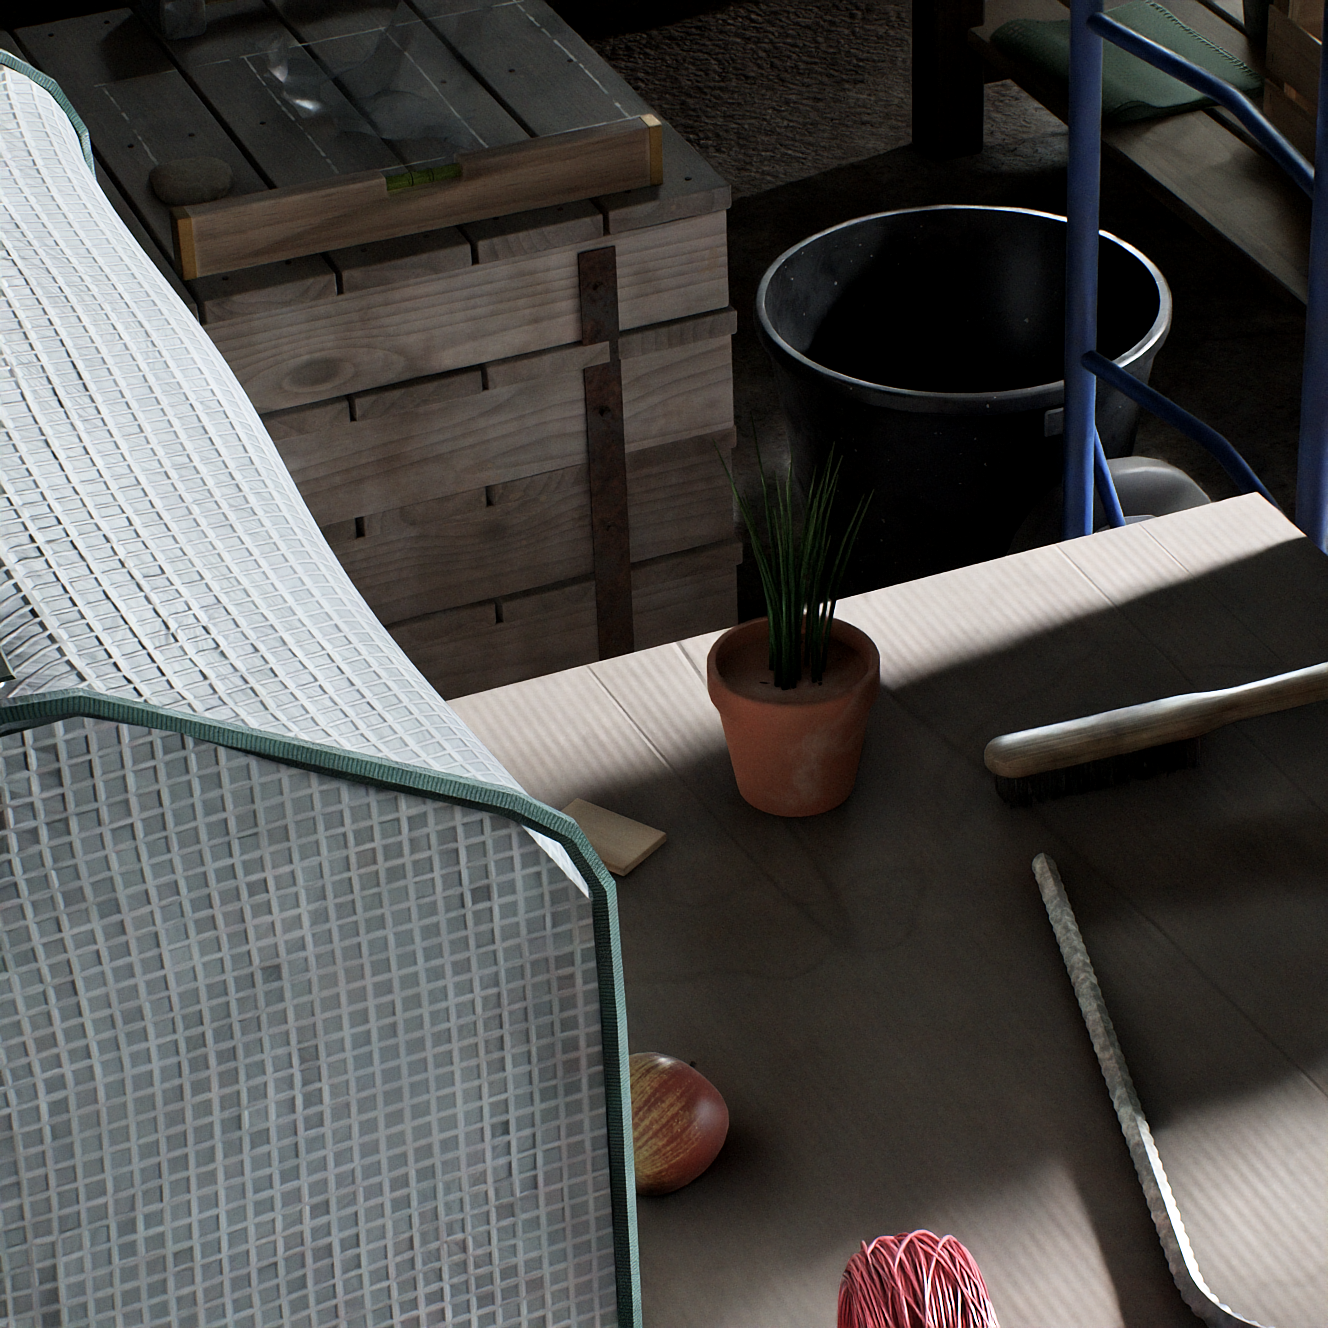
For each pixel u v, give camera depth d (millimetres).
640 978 2003
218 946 1125
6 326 1327
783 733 2070
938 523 3212
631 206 3033
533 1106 1207
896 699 2215
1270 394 3647
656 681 2240
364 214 2969
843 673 2105
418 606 3152
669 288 3087
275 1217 1183
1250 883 2054
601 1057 1207
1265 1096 1905
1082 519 3085
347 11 3374
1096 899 2047
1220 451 2867
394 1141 1190
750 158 4119
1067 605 2293
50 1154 1137
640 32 4408
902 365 3456
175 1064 1141
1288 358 3704
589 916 1176
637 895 2065
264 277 2952
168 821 1090
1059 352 3420
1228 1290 1789
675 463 3182
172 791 1086
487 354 3050
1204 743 2166
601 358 3087
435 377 3038
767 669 2111
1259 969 1991
